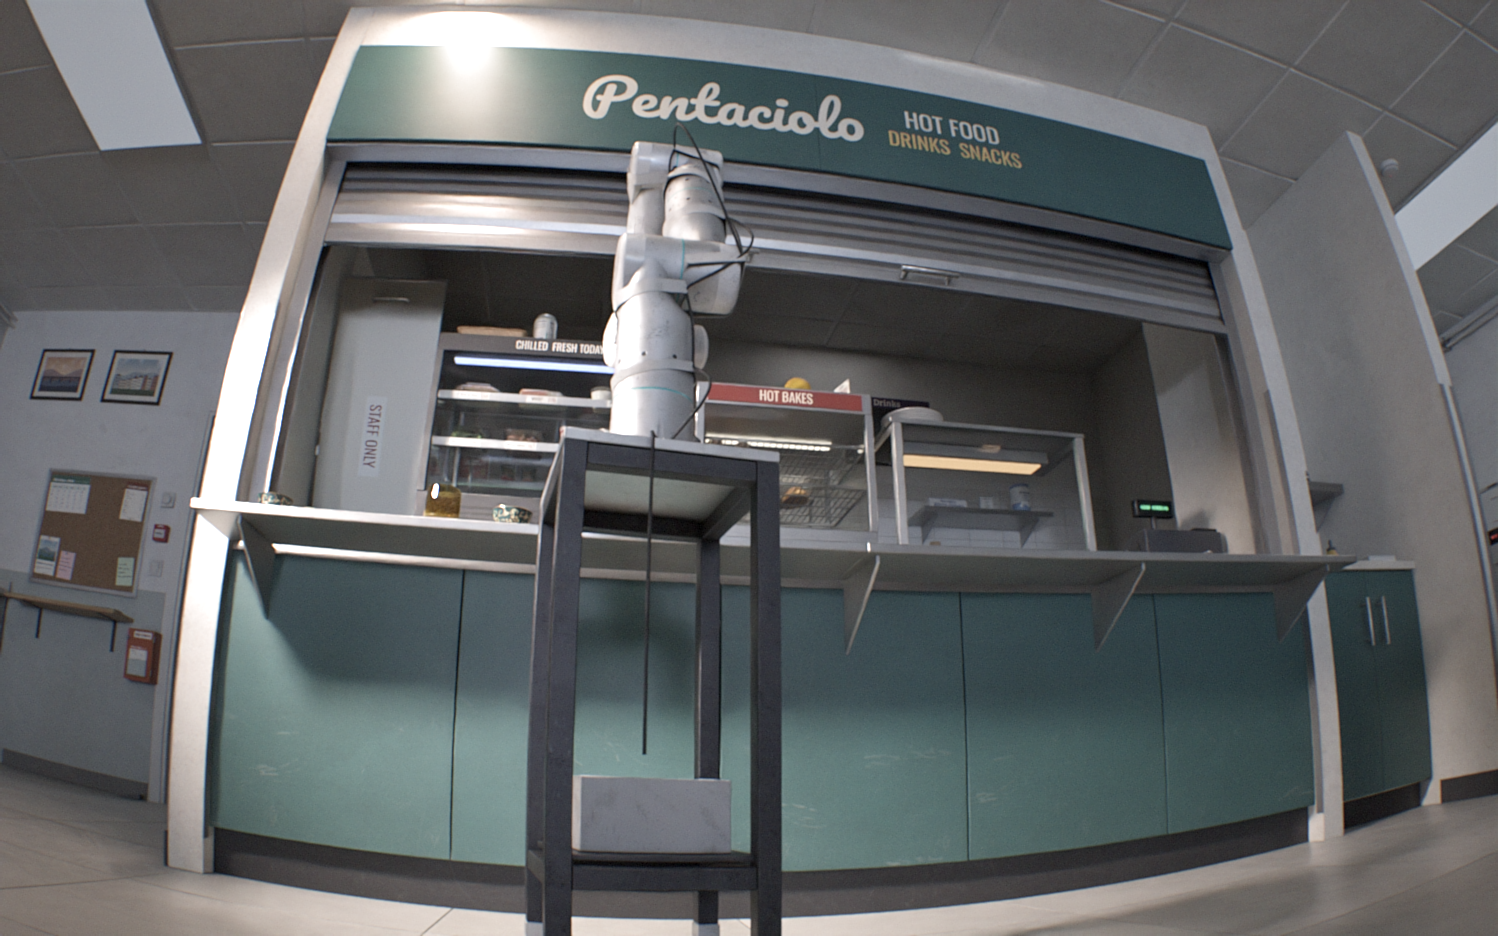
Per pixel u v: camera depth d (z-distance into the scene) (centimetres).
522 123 250.6
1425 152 301.9
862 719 212.1
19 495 385.1
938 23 279.0
